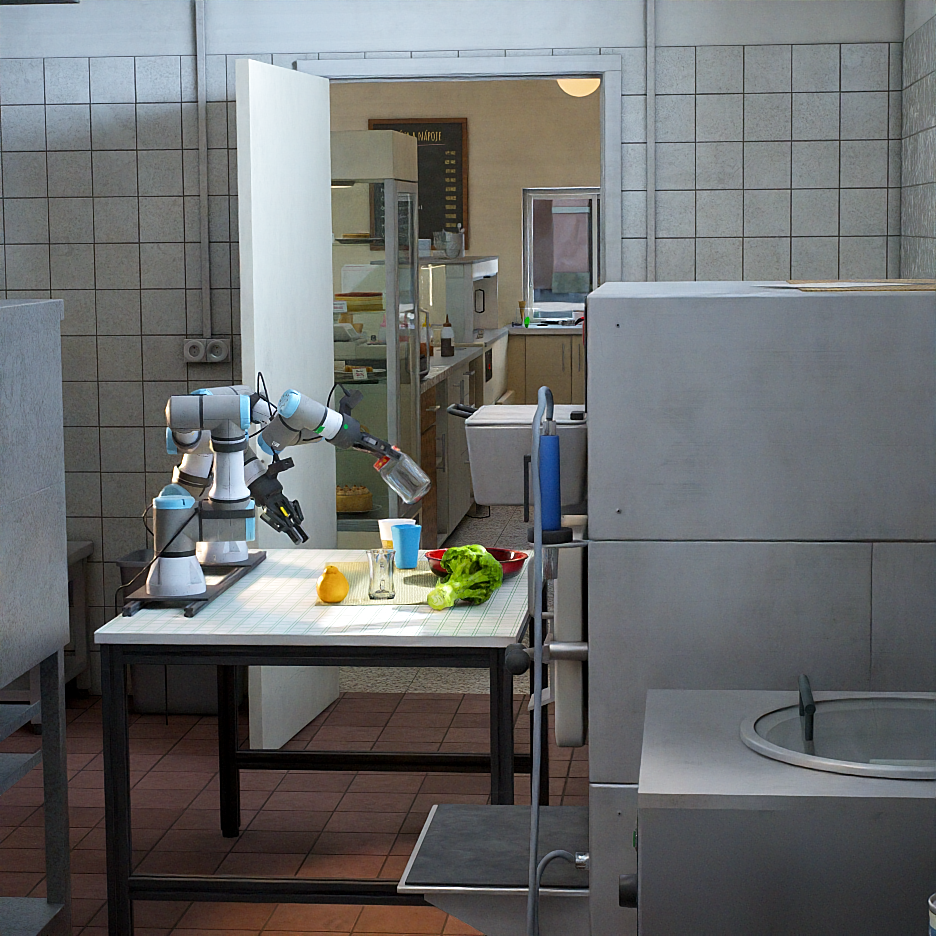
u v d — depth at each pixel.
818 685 2.858
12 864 5.429
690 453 2.842
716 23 6.946
